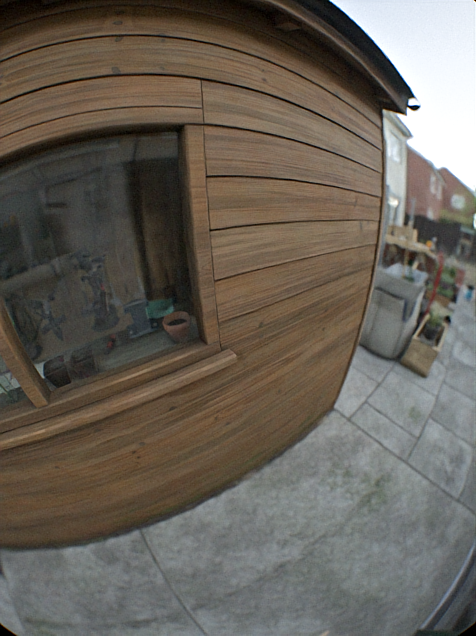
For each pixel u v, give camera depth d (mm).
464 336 2110
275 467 1209
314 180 554
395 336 1852
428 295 2308
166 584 499
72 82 162
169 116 294
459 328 2294
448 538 383
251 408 833
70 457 443
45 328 793
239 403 777
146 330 1058
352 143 583
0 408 314
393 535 606
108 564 526
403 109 525
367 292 1069
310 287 731
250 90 344
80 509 527
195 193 396
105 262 2350
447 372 1647
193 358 560
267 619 314
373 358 2046
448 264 3407
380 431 1309
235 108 351
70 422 379
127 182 2193
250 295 592
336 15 164
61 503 460
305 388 1056
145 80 234
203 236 446
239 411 796
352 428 1391
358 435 1326
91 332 1251
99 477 529
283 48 302
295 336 799
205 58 254
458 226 6143
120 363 549
